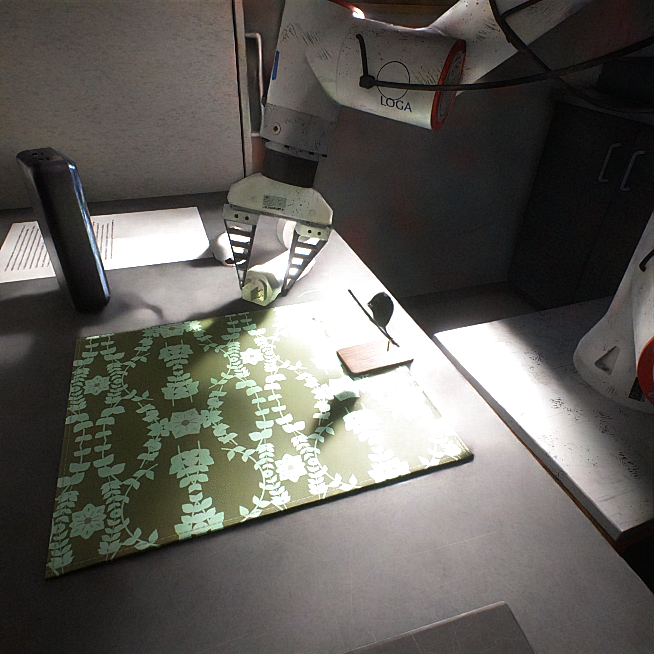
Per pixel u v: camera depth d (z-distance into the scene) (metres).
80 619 0.293
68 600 0.302
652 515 0.443
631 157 1.553
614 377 0.564
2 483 0.371
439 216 1.942
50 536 0.333
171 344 0.518
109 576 0.315
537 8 0.442
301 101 0.469
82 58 0.777
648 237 0.512
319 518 0.355
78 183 0.497
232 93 0.880
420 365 0.508
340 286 0.641
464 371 0.617
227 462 0.391
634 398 0.553
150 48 0.800
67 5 0.734
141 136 0.869
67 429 0.414
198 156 0.922
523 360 0.630
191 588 0.310
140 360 0.494
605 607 0.309
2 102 0.774
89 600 0.302
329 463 0.393
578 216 1.791
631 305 0.497
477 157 1.846
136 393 0.454
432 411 0.447
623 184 1.556
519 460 0.406
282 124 0.480
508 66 1.679
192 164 0.927
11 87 0.767
